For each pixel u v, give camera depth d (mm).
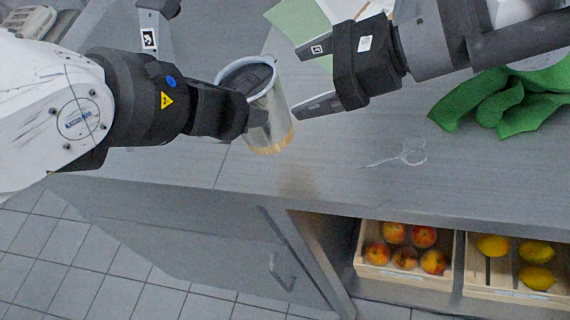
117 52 361
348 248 1522
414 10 422
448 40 421
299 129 700
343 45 486
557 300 994
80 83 292
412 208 570
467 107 602
